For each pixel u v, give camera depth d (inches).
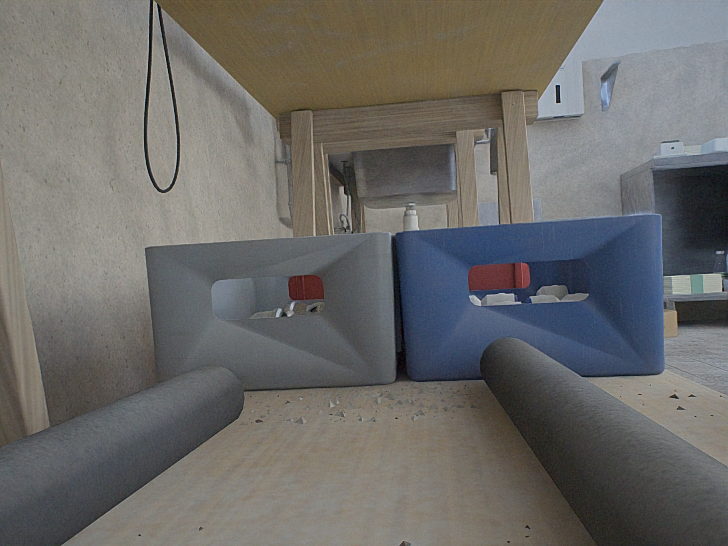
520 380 12.02
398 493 9.29
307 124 53.84
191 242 42.43
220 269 18.20
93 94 31.03
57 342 26.86
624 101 132.69
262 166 62.27
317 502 9.12
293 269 18.03
